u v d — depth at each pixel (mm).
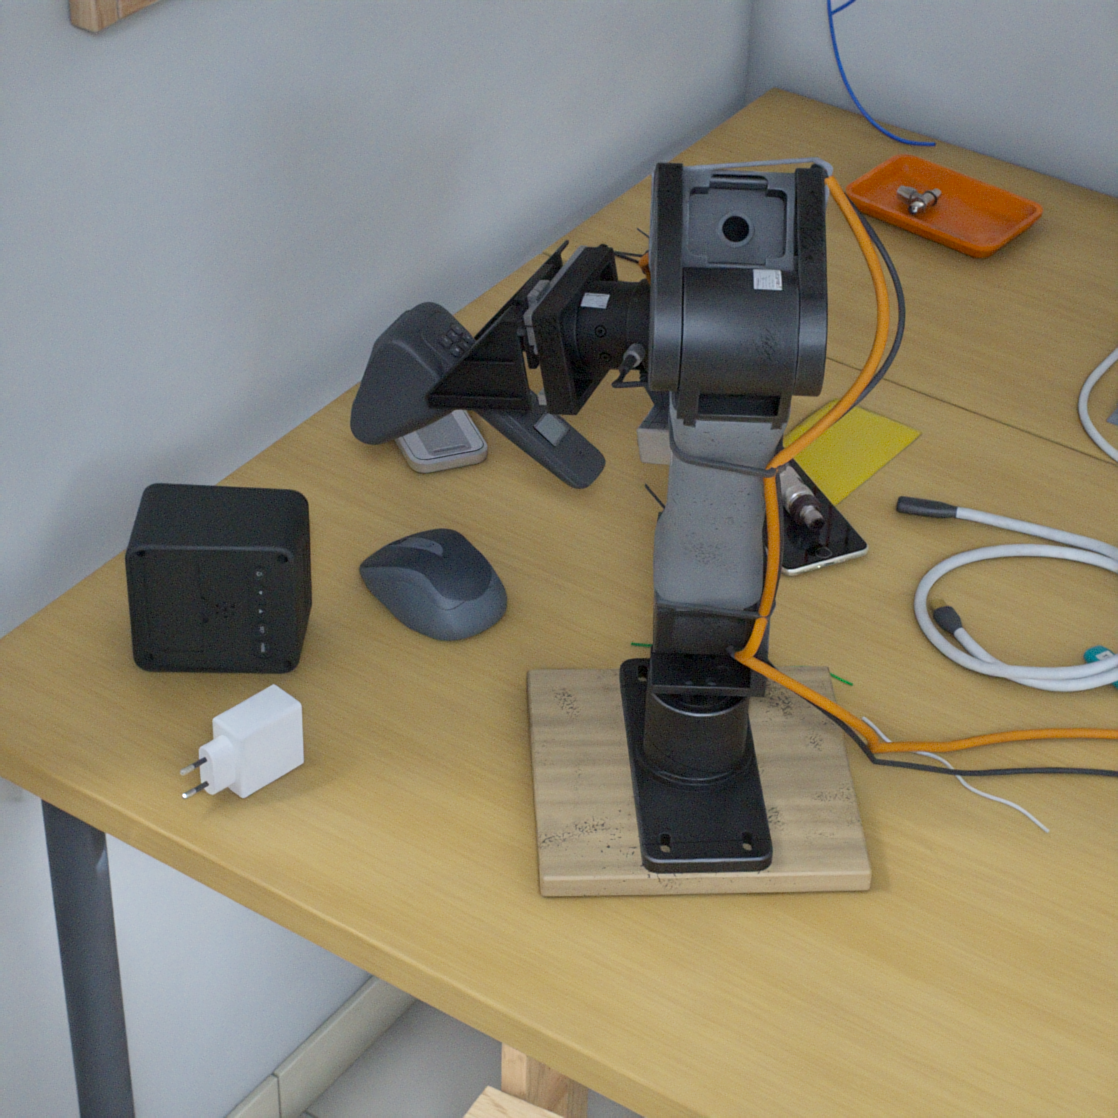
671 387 1333
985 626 1765
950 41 2274
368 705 1680
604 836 1565
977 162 2291
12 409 1701
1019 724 1684
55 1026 2002
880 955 1514
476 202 2094
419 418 1740
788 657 1732
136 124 1704
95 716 1663
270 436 1965
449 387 1716
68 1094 2052
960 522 1859
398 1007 2471
